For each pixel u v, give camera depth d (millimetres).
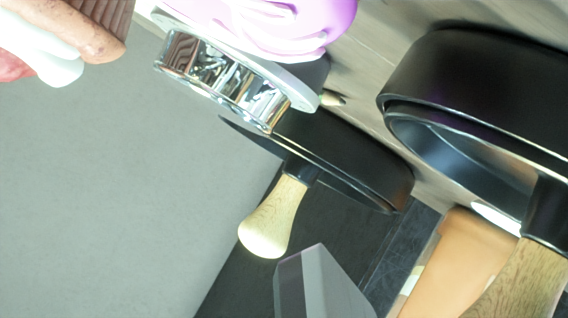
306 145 627
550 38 283
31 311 2186
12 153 2138
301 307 162
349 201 1947
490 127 284
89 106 2174
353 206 1923
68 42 430
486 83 288
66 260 2196
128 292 2244
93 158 2188
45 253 2181
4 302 2167
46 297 2192
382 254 1753
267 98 460
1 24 422
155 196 2238
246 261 2201
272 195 684
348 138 630
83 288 2213
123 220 2223
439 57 304
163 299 2269
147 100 2209
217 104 460
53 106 2152
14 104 2128
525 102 280
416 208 1759
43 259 2181
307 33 271
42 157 2157
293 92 457
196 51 452
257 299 2064
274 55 288
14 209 2151
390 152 647
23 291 2176
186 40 457
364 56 432
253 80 454
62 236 2187
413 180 672
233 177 2287
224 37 304
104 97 2181
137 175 2221
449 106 291
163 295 2268
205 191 2271
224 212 2289
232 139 2276
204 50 451
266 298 2033
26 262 2171
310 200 2090
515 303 322
